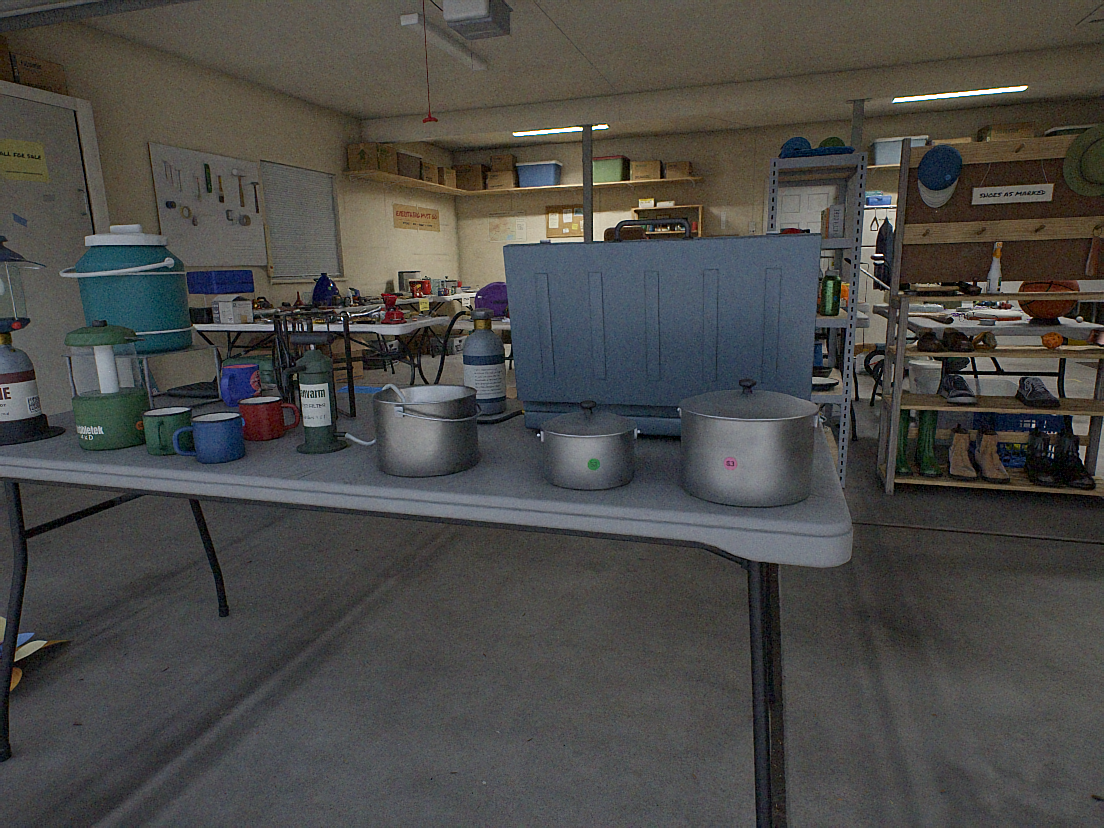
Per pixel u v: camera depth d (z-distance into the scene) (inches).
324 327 176.14
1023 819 53.59
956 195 124.85
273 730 65.87
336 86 255.10
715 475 38.38
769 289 45.21
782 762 60.41
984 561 98.31
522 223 400.88
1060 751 60.76
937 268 128.06
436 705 68.91
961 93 283.76
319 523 119.37
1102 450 151.63
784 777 58.64
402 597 91.68
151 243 66.37
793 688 70.25
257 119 251.67
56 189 162.68
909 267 129.39
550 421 43.57
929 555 100.65
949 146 120.68
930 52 232.81
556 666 75.04
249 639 82.27
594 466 41.07
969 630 80.40
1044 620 82.27
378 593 93.00
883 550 102.71
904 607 85.94
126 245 65.22
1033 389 121.09
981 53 235.99
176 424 52.03
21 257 57.18
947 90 244.50
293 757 62.16
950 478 125.86
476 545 108.16
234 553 107.58
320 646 80.29
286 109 266.23
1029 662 73.93
